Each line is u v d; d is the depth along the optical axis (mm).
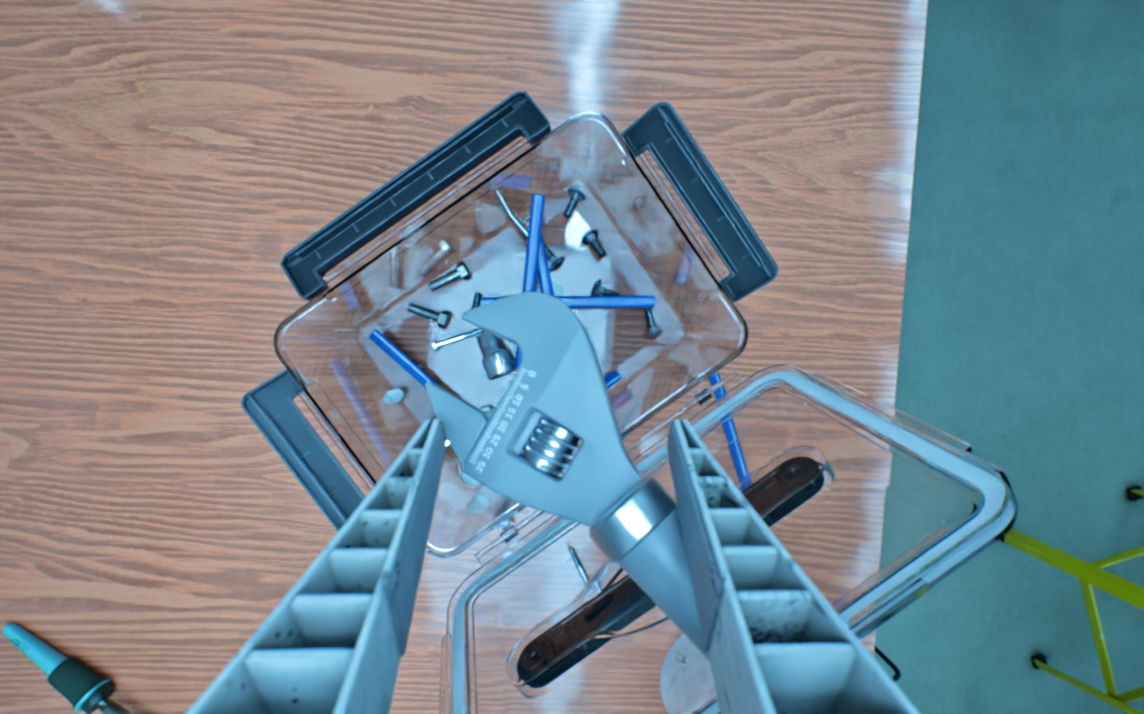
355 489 489
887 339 668
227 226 623
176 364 629
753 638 129
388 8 617
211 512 641
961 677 1579
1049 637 1585
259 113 617
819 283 660
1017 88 1484
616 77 633
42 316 619
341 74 619
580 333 182
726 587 125
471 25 622
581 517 175
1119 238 1523
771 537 138
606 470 175
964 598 1565
